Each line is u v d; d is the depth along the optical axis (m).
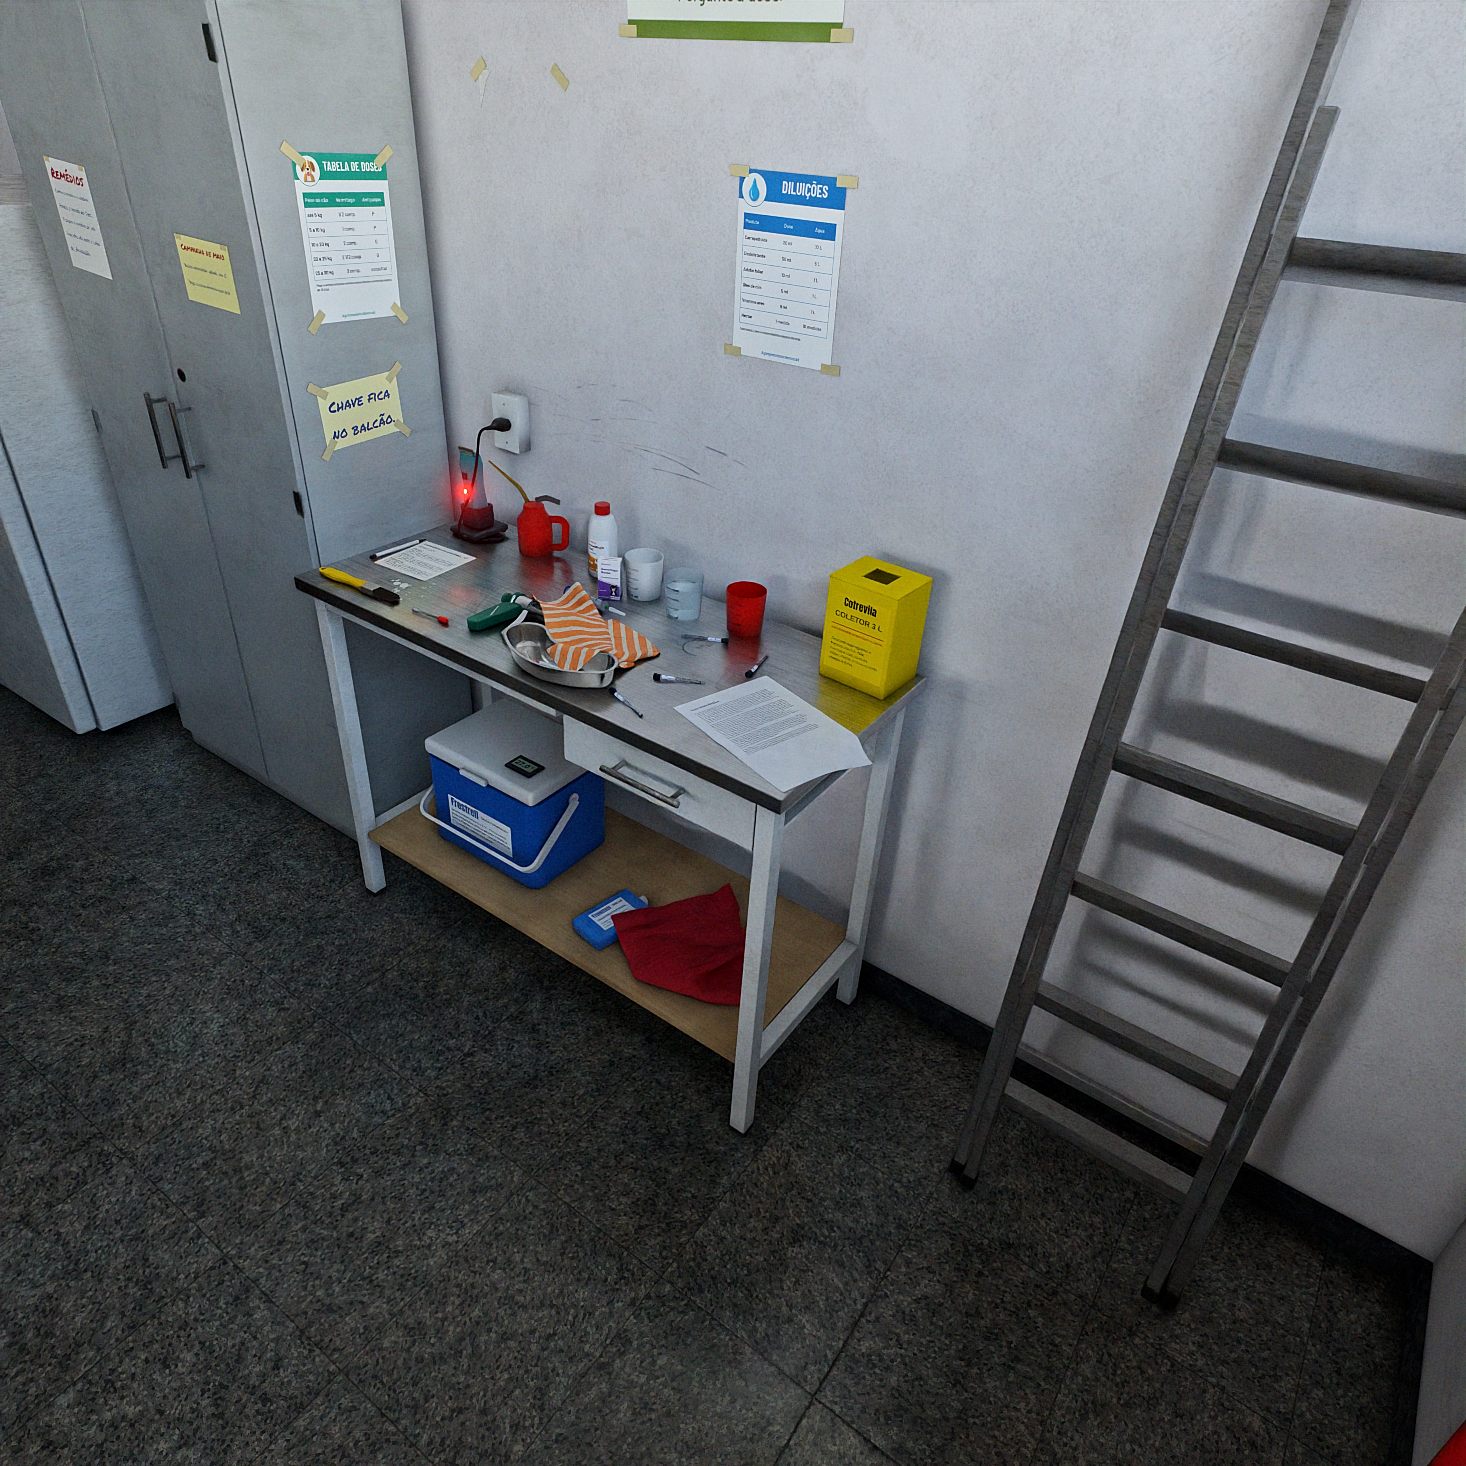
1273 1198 1.972
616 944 2.194
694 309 1.914
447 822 2.411
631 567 2.076
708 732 1.705
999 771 1.943
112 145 2.032
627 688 1.812
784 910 2.314
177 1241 1.816
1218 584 1.575
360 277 2.114
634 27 1.755
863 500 1.872
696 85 1.734
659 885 2.360
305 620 2.375
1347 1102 1.813
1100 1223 1.942
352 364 2.168
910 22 1.506
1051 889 1.696
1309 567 1.494
